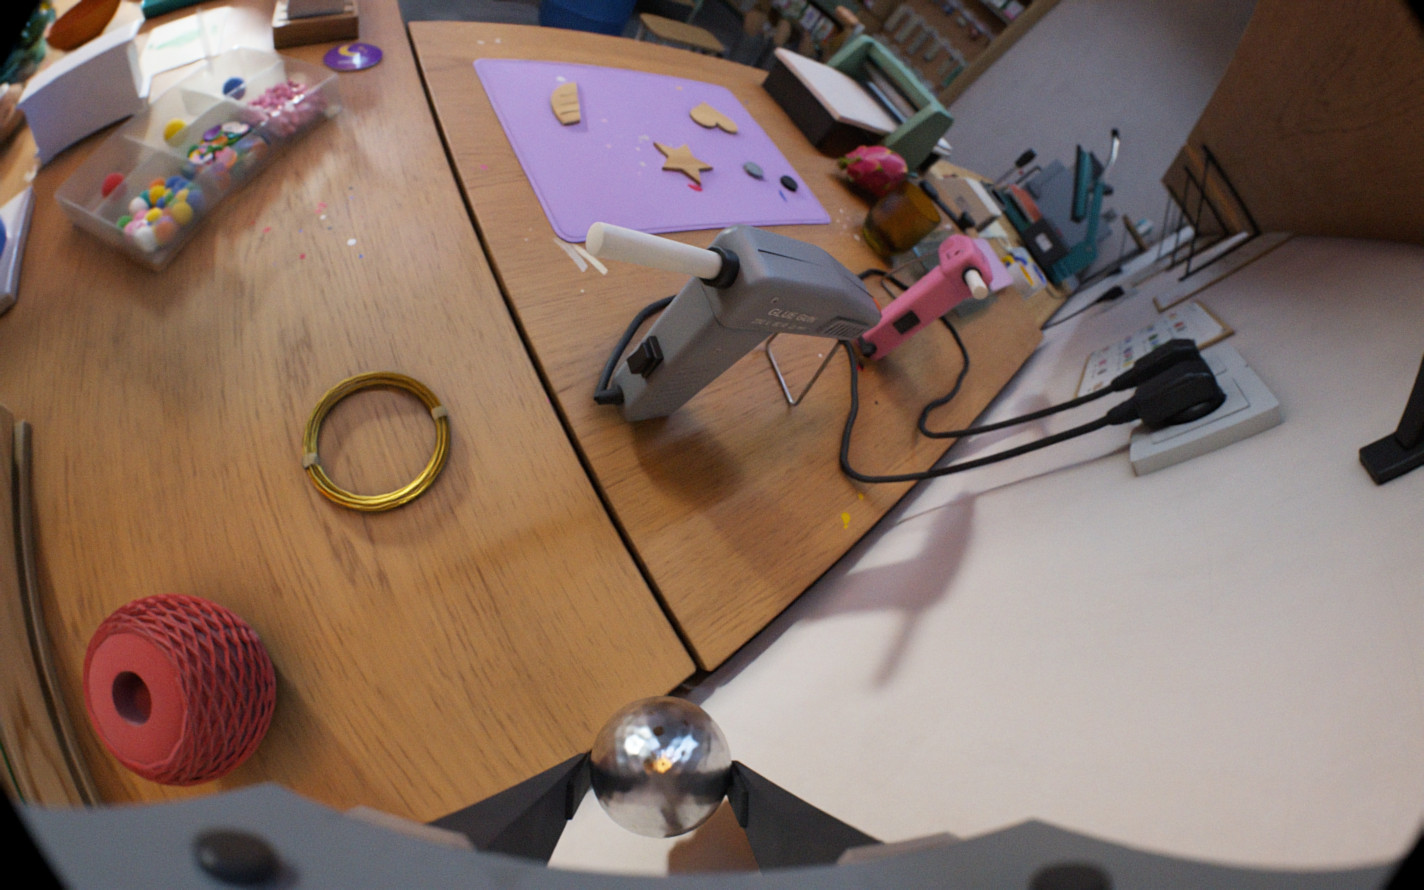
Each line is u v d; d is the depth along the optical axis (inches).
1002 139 103.21
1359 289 4.42
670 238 13.97
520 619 7.80
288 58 8.69
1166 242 48.79
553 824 2.88
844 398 15.19
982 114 103.94
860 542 14.59
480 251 10.30
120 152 4.78
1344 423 3.20
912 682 6.07
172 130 5.43
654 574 9.56
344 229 8.51
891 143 24.66
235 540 5.45
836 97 21.95
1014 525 8.93
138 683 2.51
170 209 5.43
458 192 10.61
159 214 5.24
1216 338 9.22
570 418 9.99
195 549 4.93
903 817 3.72
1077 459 9.78
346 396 7.50
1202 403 6.27
